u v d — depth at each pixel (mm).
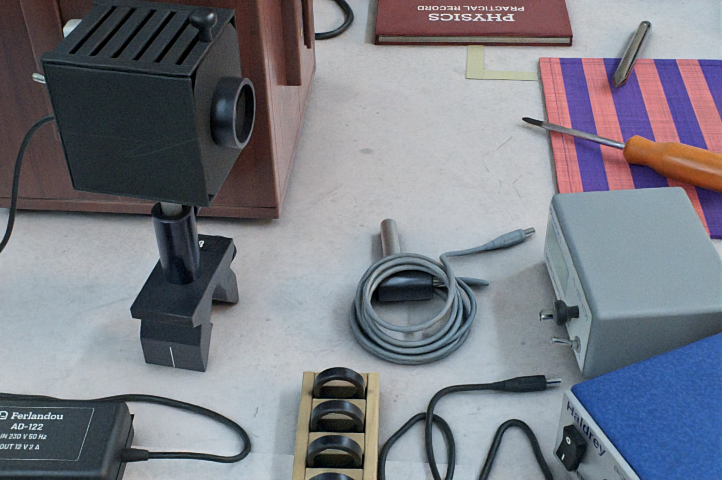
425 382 617
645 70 893
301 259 709
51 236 735
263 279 694
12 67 667
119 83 497
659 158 753
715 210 737
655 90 867
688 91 865
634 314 576
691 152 741
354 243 722
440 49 938
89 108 512
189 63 493
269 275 697
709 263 607
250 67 651
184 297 605
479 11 969
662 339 590
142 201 731
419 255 664
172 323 599
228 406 605
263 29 638
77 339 652
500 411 598
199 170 522
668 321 580
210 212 732
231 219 746
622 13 986
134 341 649
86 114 515
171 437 588
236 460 565
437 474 556
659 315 577
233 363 633
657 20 974
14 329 660
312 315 665
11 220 647
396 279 658
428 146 815
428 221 740
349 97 876
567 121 832
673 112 840
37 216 753
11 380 625
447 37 941
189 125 504
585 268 606
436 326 655
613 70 895
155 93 496
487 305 669
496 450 572
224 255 635
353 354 637
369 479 540
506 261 703
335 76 904
